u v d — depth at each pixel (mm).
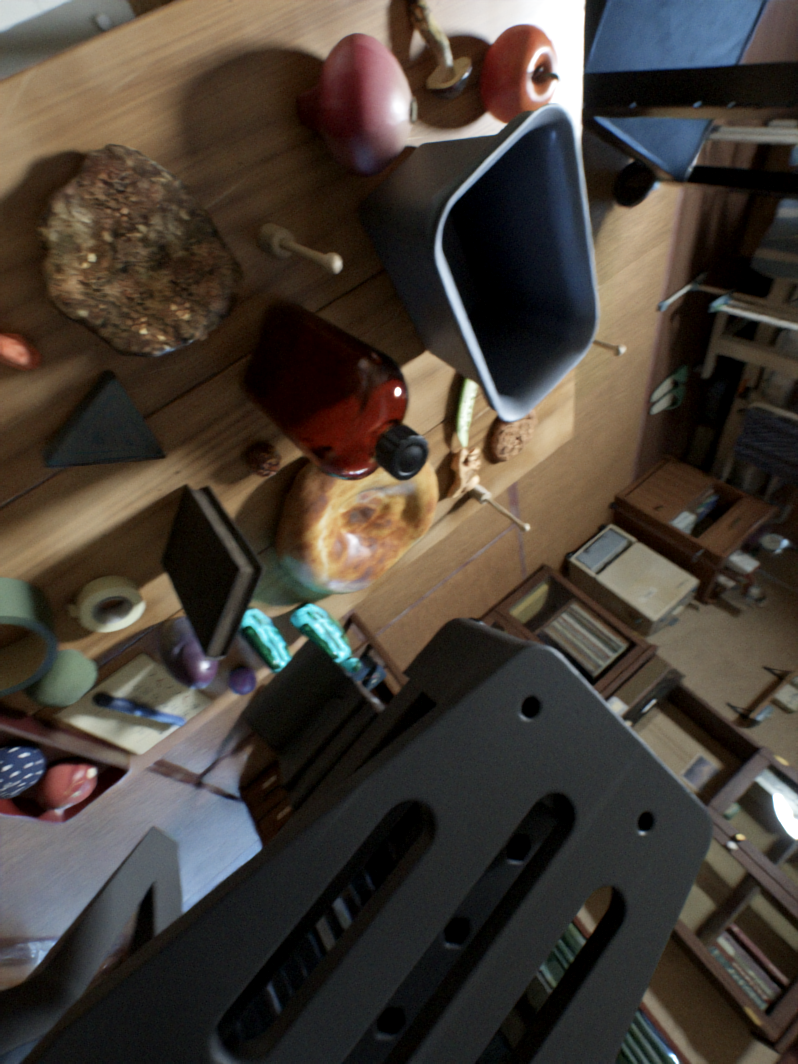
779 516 2809
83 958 106
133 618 488
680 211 1724
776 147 1796
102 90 291
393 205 369
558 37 428
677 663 2551
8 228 300
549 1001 64
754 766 1969
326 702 92
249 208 367
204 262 324
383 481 553
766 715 2215
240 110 332
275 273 403
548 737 61
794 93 749
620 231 1609
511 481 776
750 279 2270
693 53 1143
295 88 343
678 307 2055
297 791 76
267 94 336
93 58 282
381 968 55
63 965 102
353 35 311
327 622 635
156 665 559
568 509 2513
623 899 65
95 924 114
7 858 1594
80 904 1974
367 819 54
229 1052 52
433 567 2085
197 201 319
